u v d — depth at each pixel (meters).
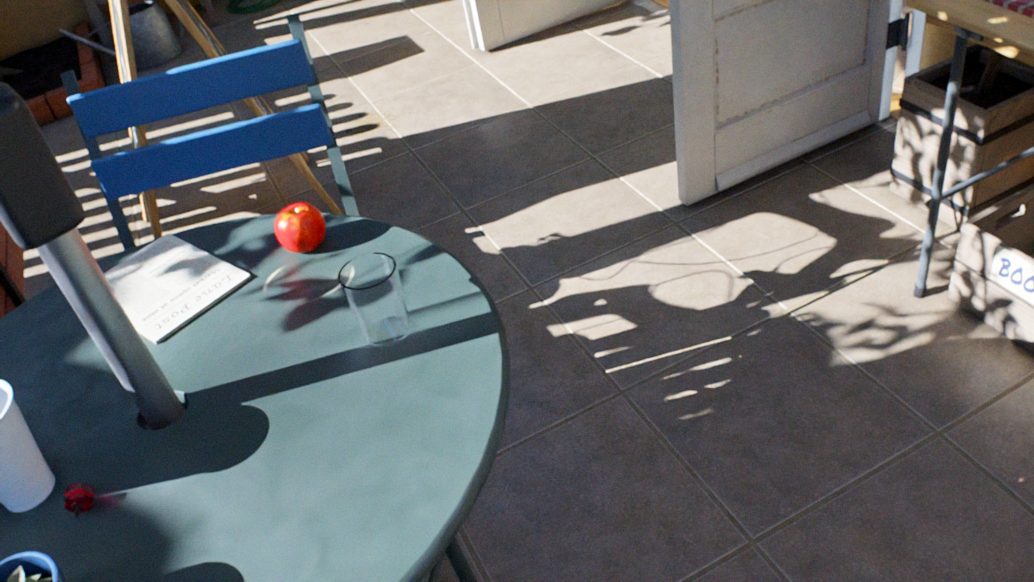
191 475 0.894
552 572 1.556
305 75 1.496
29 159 0.739
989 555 1.443
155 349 1.067
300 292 1.111
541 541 1.610
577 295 2.142
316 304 1.086
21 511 0.890
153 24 3.731
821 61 2.284
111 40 3.893
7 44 4.070
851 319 1.927
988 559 1.438
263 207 2.721
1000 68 2.070
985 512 1.507
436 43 3.509
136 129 2.129
